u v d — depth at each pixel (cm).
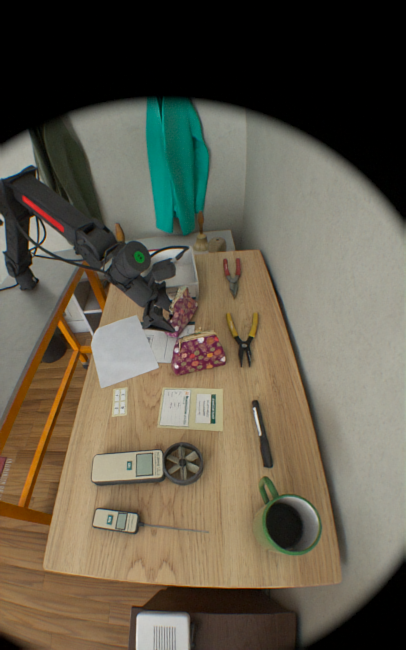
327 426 45.8
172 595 80.4
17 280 82.4
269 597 76.9
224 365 58.9
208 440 49.9
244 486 44.4
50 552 42.6
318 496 41.4
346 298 37.1
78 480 49.2
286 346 59.3
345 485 39.0
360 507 34.3
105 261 50.9
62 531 44.4
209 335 52.5
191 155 89.4
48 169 88.1
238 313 67.3
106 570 40.1
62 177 88.9
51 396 158.2
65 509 46.5
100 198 110.3
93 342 69.4
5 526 118.6
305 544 32.7
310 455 45.4
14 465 136.2
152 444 51.1
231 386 55.6
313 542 30.7
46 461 135.0
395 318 26.6
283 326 62.7
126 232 124.3
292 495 33.8
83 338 182.3
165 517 43.5
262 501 42.6
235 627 52.7
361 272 32.4
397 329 26.4
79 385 159.6
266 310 66.5
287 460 45.6
